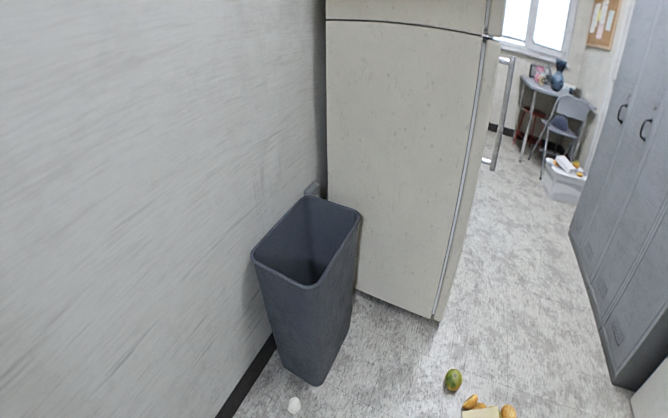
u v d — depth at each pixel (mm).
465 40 774
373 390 1098
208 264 762
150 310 587
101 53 373
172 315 657
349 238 995
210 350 822
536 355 1160
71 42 319
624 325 977
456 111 884
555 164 2272
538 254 1715
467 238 1848
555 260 1664
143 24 434
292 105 1001
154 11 448
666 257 776
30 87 277
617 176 1245
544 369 1099
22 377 308
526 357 1159
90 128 387
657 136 904
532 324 1297
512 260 1677
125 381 529
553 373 1076
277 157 986
